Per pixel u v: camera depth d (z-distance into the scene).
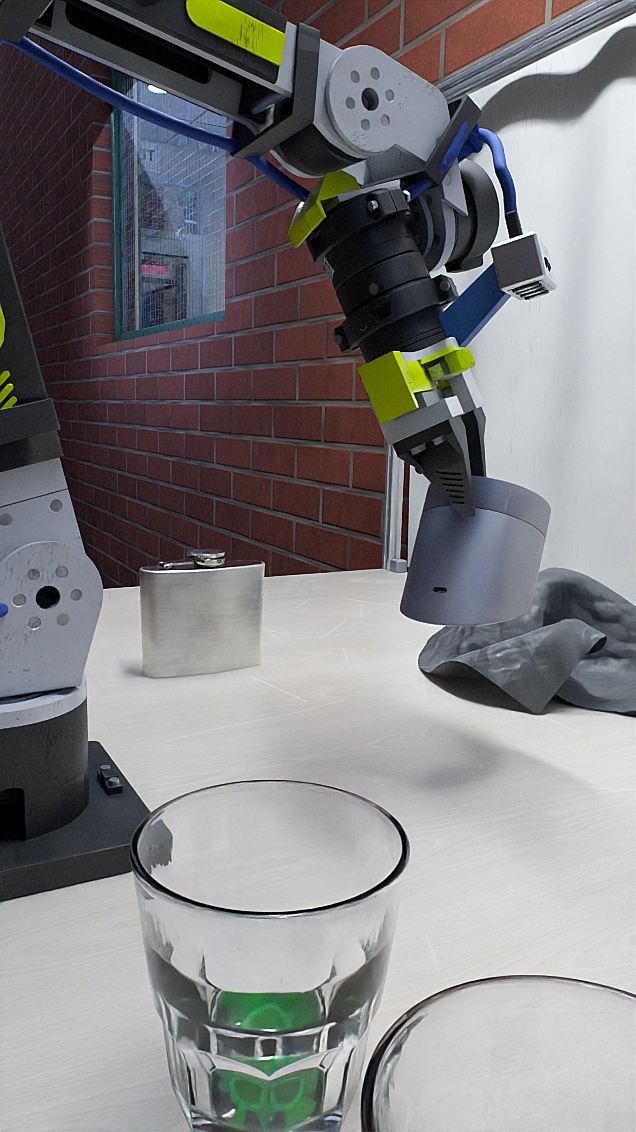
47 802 0.434
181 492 2.297
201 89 0.489
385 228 0.506
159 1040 0.317
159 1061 0.307
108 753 0.578
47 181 3.497
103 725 0.628
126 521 2.774
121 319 2.971
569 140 0.970
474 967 0.364
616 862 0.454
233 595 0.755
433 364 0.522
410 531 1.299
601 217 0.918
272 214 1.727
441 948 0.377
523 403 1.051
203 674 0.755
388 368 0.451
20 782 0.422
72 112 3.078
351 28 1.430
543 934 0.389
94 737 0.605
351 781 0.544
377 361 0.452
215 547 2.104
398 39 1.316
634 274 0.896
